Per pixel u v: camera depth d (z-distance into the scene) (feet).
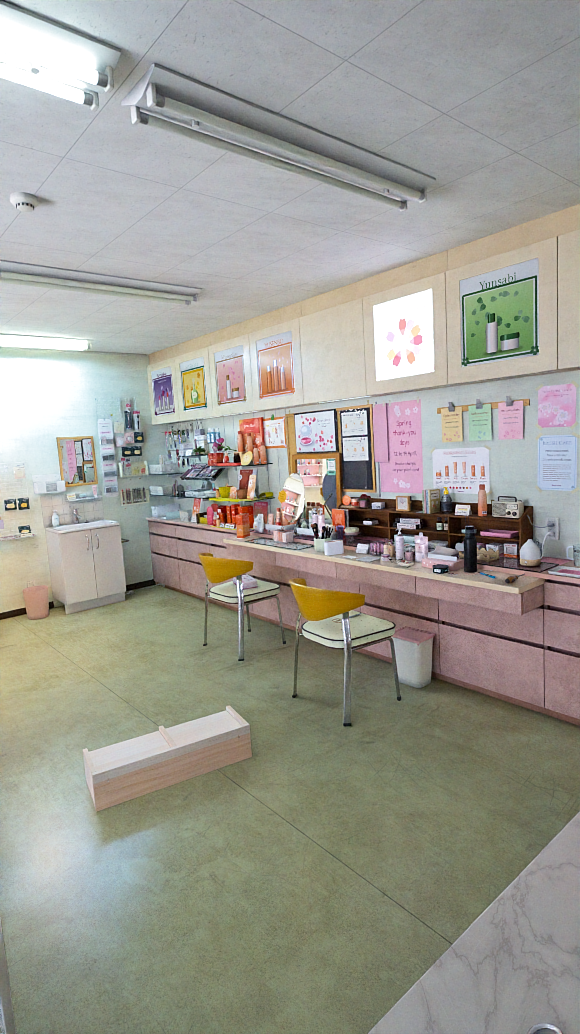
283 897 6.088
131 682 11.994
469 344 10.293
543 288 9.145
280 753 8.905
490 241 9.829
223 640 14.225
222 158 6.640
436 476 11.968
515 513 10.266
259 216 8.406
